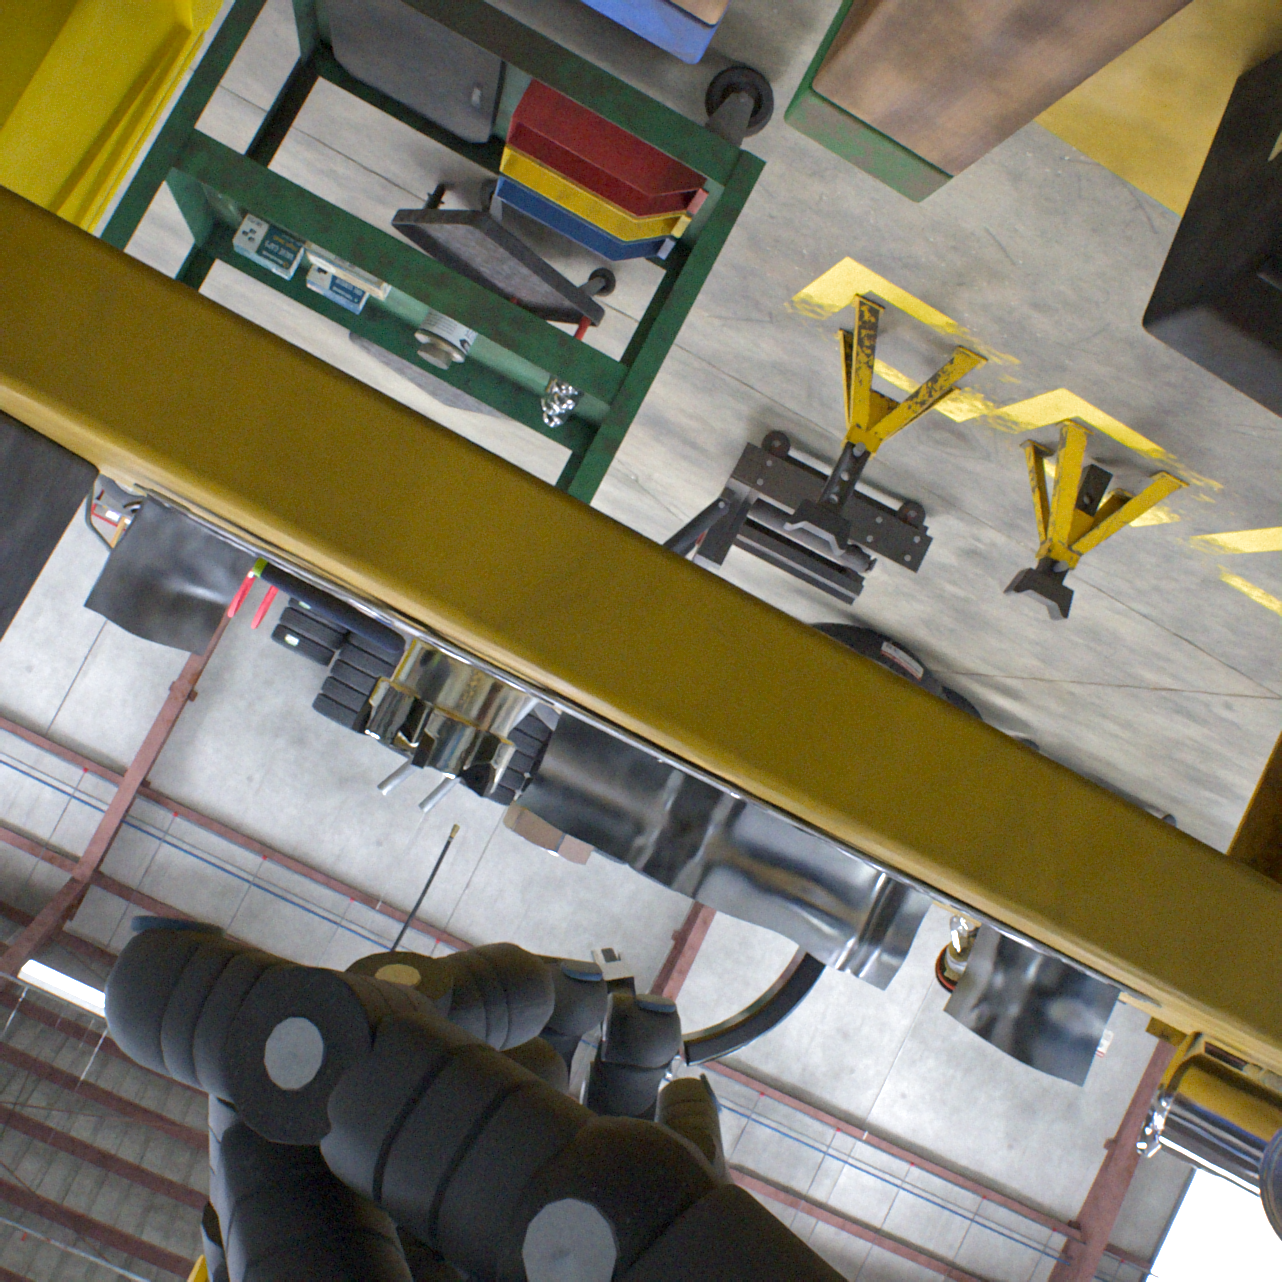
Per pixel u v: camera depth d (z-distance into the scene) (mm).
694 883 431
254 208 1856
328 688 22054
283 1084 194
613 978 635
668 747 352
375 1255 192
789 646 277
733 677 275
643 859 447
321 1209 198
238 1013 201
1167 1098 515
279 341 259
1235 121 657
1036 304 2293
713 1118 473
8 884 21993
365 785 23089
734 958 24294
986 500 3441
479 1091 186
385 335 2325
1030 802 287
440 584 264
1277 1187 447
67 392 251
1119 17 544
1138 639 3973
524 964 272
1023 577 2764
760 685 276
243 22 1854
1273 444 2346
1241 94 666
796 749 278
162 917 217
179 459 255
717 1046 662
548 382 2182
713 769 342
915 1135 24932
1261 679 3736
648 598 272
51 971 15704
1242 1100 508
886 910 456
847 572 4569
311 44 2287
